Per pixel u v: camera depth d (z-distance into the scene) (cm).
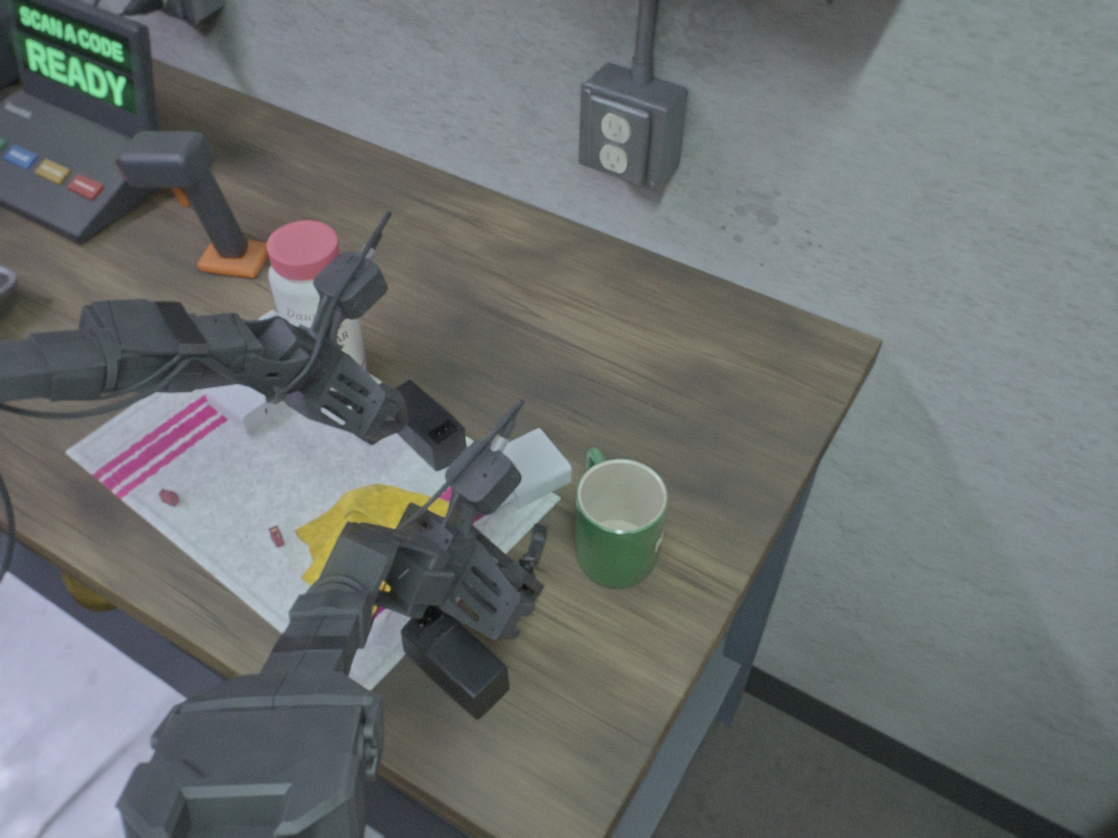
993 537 129.0
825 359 115.0
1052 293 102.7
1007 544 128.5
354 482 102.4
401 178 136.4
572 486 102.7
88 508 100.2
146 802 41.4
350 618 62.0
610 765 83.8
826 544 147.5
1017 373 111.1
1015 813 166.4
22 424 107.3
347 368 86.4
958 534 132.0
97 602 169.7
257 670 89.0
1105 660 132.8
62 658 89.9
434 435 100.8
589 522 88.5
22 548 180.0
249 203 132.5
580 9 110.3
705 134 112.3
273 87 146.2
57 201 127.5
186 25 147.5
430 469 103.6
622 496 96.5
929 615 145.7
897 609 148.6
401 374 112.7
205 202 116.7
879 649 157.3
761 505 101.4
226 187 134.7
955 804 174.1
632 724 86.2
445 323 118.1
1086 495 116.9
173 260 124.9
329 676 52.1
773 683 179.9
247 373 77.4
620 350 115.5
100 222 126.7
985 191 99.4
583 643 91.1
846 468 135.0
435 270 124.2
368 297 84.9
